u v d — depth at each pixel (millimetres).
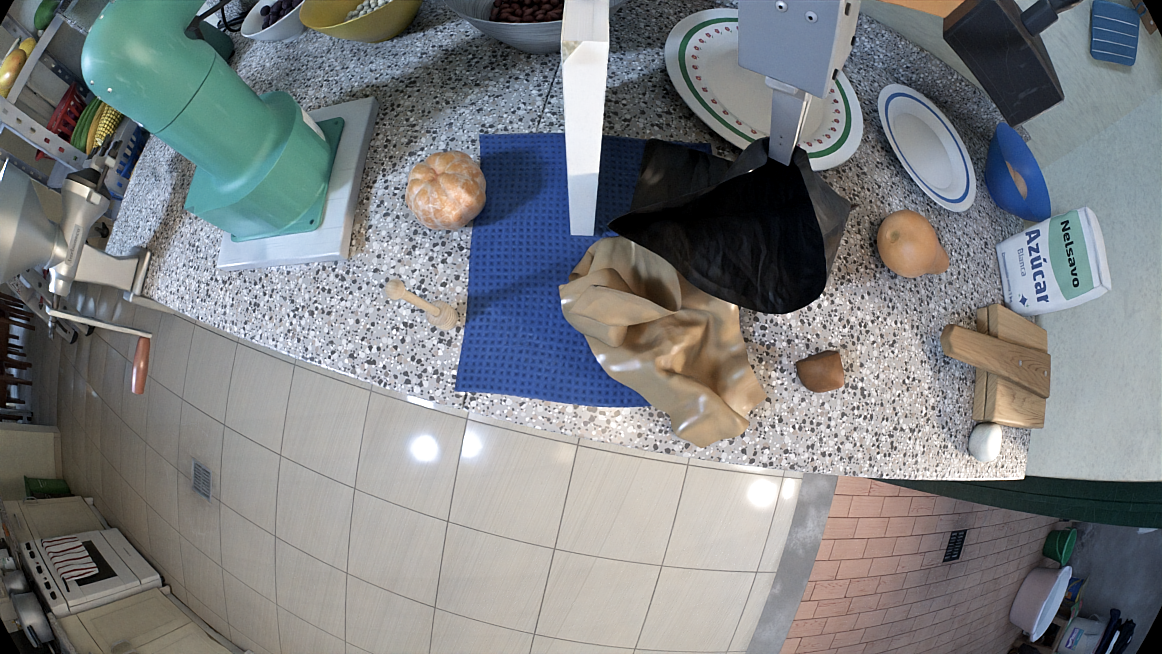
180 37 127
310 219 323
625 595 1082
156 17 96
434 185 291
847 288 338
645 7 396
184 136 179
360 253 341
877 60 381
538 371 323
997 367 269
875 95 383
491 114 365
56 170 406
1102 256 163
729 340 318
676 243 249
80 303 1230
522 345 327
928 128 373
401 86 374
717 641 1044
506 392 320
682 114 366
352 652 1013
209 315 331
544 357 325
